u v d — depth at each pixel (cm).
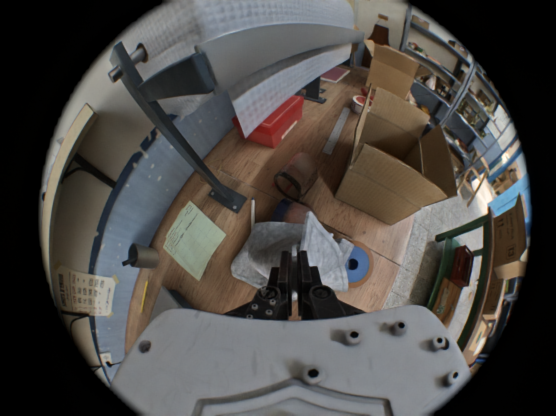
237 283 33.6
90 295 13.0
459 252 79.6
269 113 38.7
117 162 19.3
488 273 25.5
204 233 37.9
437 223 116.4
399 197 24.2
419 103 110.8
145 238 36.5
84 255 13.1
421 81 71.0
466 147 88.6
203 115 36.7
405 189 21.0
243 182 42.3
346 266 28.2
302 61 56.2
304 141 45.2
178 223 39.6
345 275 26.5
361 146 42.9
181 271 35.2
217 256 36.0
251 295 32.6
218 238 37.2
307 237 14.0
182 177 42.7
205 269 35.1
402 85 43.1
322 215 37.3
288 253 10.5
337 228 36.0
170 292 29.6
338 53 38.7
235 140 48.0
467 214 112.2
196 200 41.7
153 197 34.9
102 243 20.0
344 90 56.3
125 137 18.4
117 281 26.2
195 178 44.4
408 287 102.2
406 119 26.5
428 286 98.1
